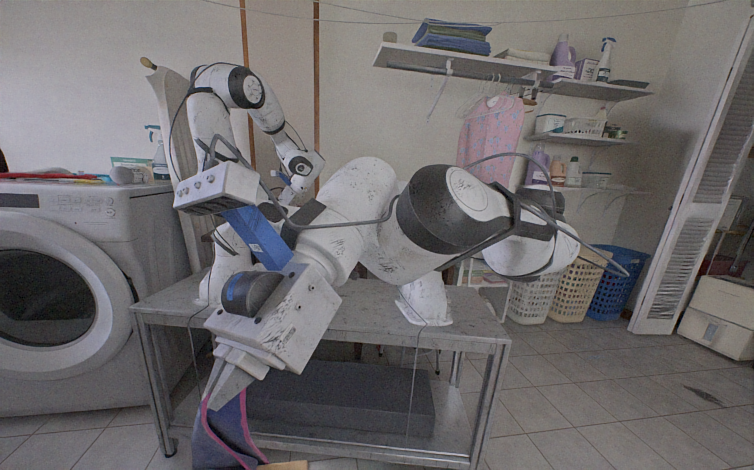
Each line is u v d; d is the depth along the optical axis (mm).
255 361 228
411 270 328
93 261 958
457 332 809
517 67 1607
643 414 1351
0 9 1368
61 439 1074
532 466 1073
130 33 1478
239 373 223
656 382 1582
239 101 771
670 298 1991
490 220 275
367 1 1615
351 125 1799
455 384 1265
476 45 1520
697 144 1718
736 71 1556
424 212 259
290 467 255
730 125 1646
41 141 1550
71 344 1062
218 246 919
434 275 896
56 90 1496
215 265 933
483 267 1922
